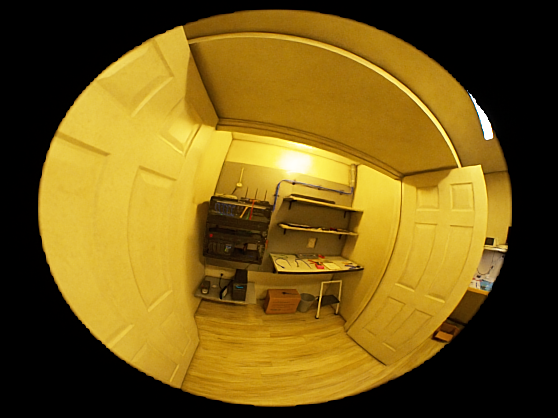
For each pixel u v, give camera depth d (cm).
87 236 8.0
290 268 107.2
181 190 47.1
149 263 29.4
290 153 154.1
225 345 51.1
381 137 48.7
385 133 44.1
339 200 161.7
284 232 147.7
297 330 85.1
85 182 7.0
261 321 97.8
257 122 59.8
